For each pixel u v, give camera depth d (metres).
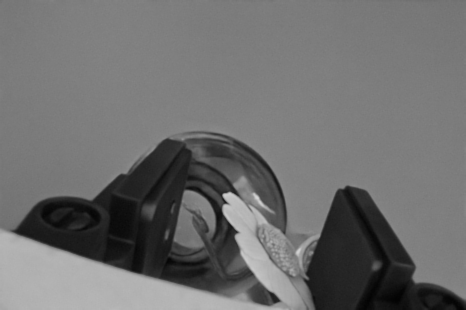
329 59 0.362
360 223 0.076
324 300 0.082
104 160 0.286
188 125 0.309
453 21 0.429
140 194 0.062
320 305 0.084
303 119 0.329
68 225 0.055
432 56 0.393
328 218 0.098
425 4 0.431
